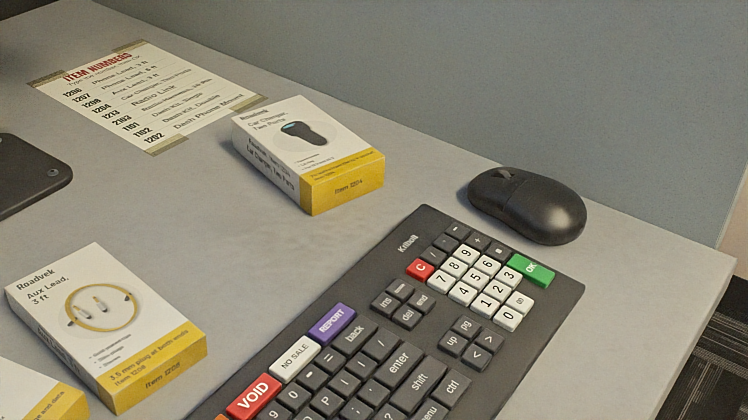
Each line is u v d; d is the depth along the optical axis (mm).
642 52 629
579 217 657
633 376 557
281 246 657
